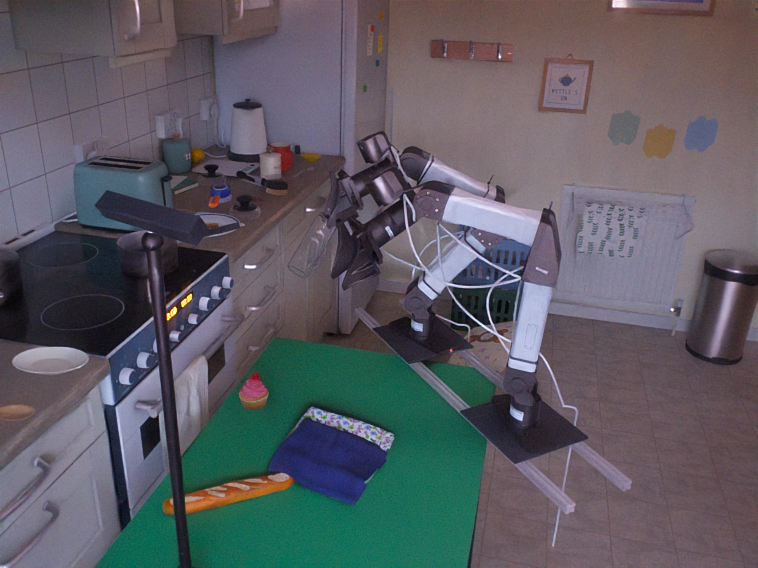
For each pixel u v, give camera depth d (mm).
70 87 2144
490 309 3753
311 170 2766
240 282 2153
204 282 1852
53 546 1410
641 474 2564
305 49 2889
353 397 1644
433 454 1462
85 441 1458
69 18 1830
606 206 3216
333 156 2994
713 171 3277
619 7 3095
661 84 3189
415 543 1236
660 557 2203
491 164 3519
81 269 1845
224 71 3012
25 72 1952
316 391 1663
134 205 882
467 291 3437
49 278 1788
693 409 2957
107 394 1497
